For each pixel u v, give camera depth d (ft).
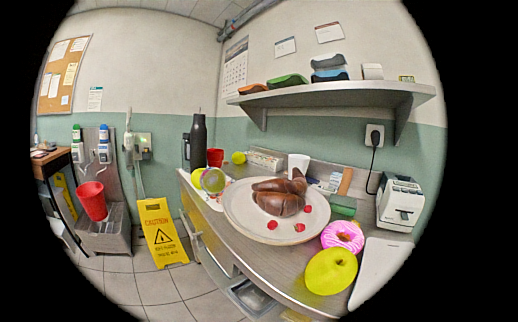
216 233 0.673
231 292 0.846
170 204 3.422
